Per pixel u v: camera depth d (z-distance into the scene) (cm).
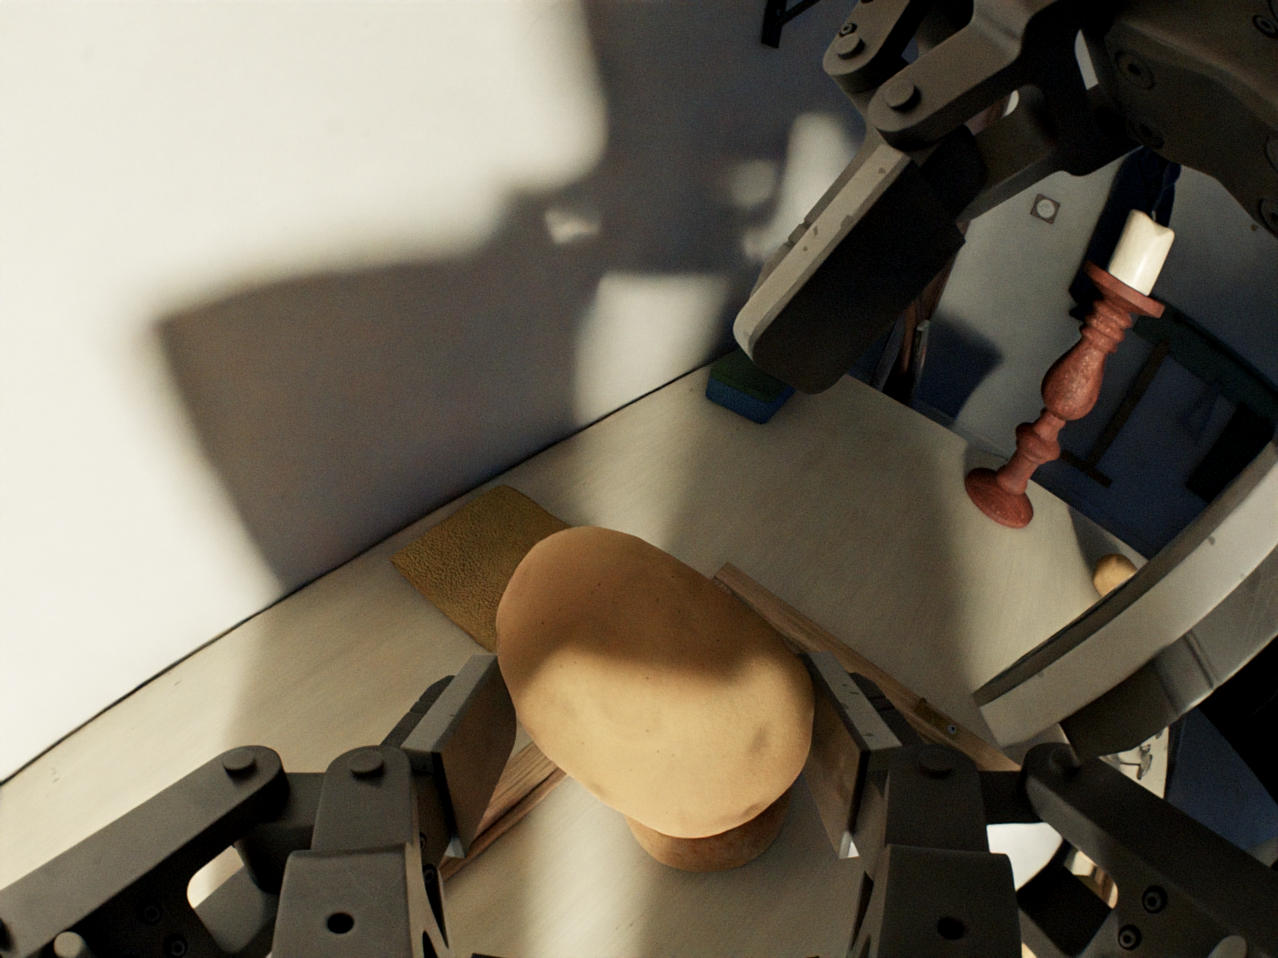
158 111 10.2
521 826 19.1
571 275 31.8
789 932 16.2
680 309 43.8
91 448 13.8
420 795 5.7
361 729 21.0
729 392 44.5
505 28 18.5
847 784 6.3
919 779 5.1
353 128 16.7
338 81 14.9
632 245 34.5
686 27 25.8
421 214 21.7
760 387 43.1
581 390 39.2
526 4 18.3
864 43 6.0
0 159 5.6
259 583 24.3
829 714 7.4
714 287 46.1
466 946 14.6
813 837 19.6
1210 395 112.7
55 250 9.4
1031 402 171.6
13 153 6.0
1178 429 128.4
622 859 18.5
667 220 35.8
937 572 33.3
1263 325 88.0
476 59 18.7
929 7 5.4
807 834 19.8
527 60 20.5
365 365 23.8
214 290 15.8
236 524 21.6
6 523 10.8
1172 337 118.6
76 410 12.7
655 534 33.4
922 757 5.3
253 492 21.8
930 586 32.3
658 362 45.7
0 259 7.5
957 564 34.1
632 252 35.0
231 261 15.8
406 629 25.7
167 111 10.5
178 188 12.5
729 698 7.1
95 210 10.2
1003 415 182.6
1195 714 35.4
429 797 5.9
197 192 13.2
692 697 7.0
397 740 6.9
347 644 24.3
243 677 21.4
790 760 7.1
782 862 18.7
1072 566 35.0
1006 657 27.9
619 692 7.3
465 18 16.9
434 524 31.6
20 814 9.5
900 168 5.5
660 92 27.9
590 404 41.1
